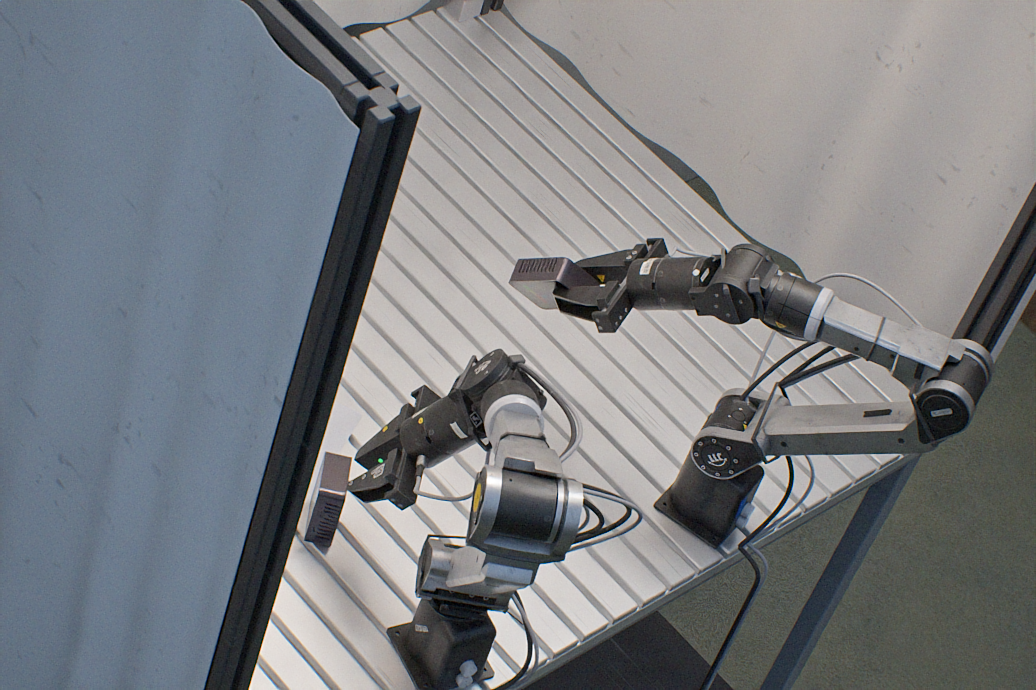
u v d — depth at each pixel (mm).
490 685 2529
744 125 3114
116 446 2008
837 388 2998
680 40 3133
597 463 2796
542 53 3313
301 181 1687
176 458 1946
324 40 1675
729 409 2695
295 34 1660
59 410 2076
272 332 1781
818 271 3098
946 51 2823
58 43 1859
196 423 1897
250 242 1752
